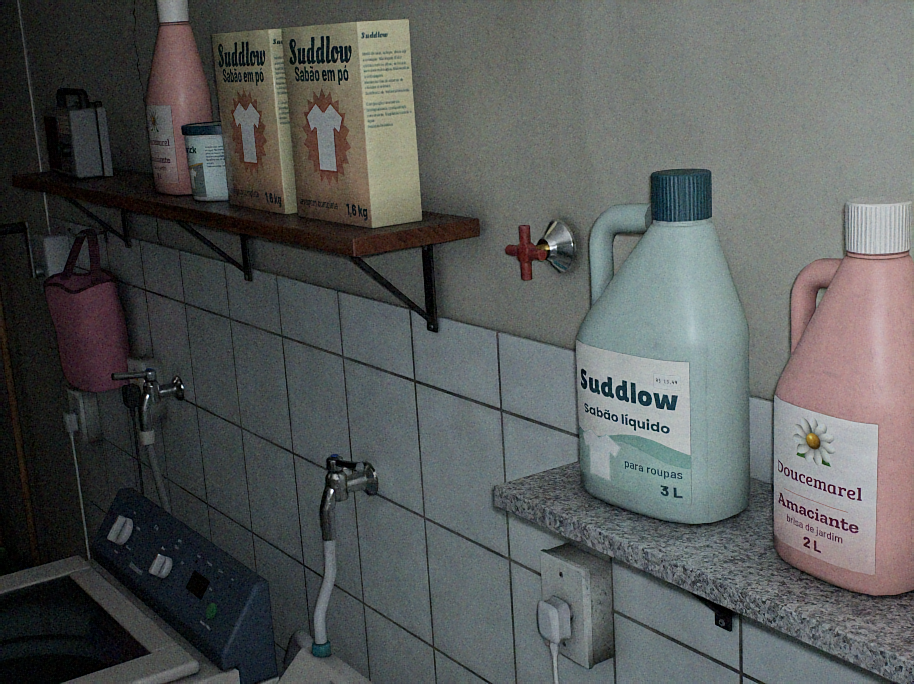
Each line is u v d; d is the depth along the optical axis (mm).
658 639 1434
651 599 1431
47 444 3430
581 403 1225
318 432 2047
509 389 1585
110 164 2393
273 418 2180
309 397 2051
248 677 2067
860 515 976
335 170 1582
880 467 959
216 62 1813
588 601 1468
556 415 1515
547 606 1485
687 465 1135
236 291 2211
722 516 1152
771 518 1156
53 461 3411
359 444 1939
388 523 1909
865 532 977
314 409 2044
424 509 1813
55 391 3274
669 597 1405
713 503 1143
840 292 969
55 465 3402
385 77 1514
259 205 1777
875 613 962
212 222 1790
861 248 951
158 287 2515
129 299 2666
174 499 2661
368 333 1854
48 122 2511
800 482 1020
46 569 2435
